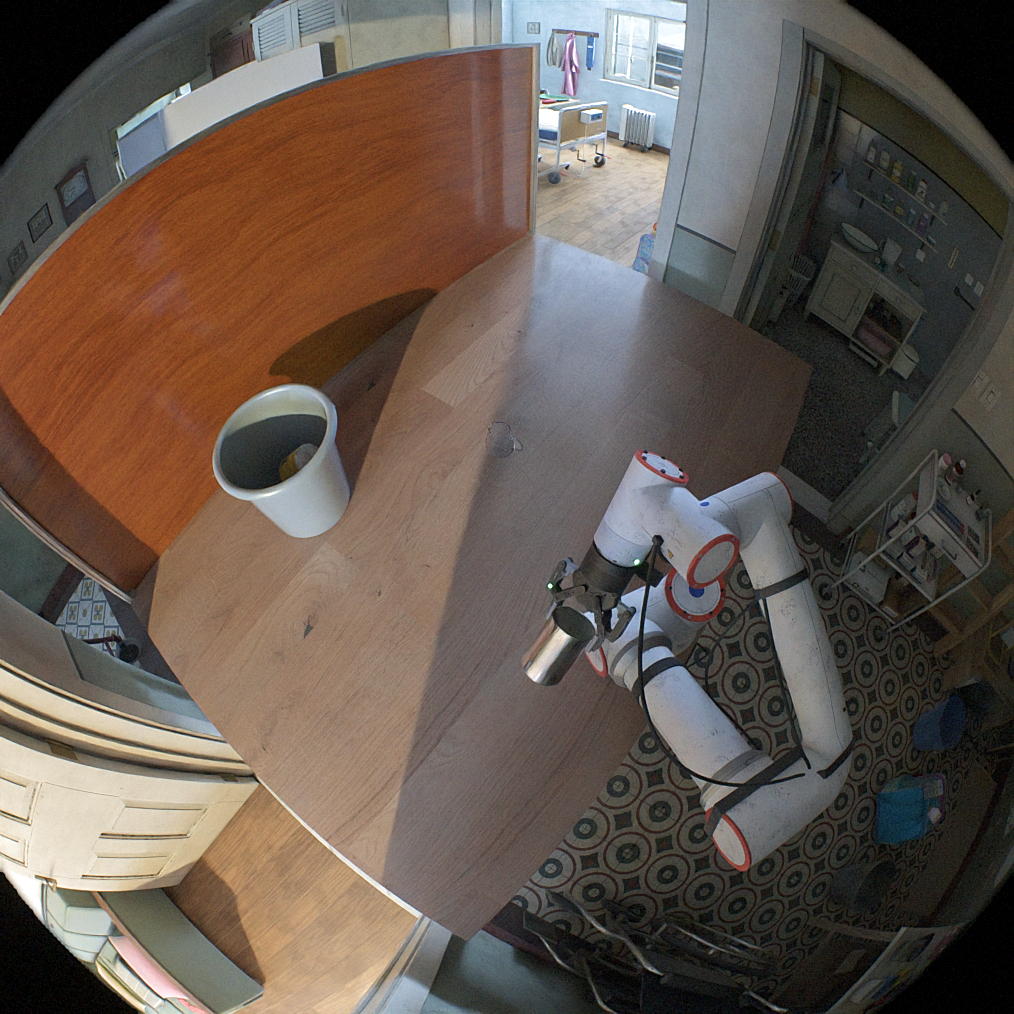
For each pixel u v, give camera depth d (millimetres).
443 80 867
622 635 763
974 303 1703
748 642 1790
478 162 1224
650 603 803
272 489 839
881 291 2099
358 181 948
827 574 1916
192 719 1148
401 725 900
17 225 1064
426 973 686
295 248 942
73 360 582
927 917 759
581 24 3123
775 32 518
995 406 922
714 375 1336
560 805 824
